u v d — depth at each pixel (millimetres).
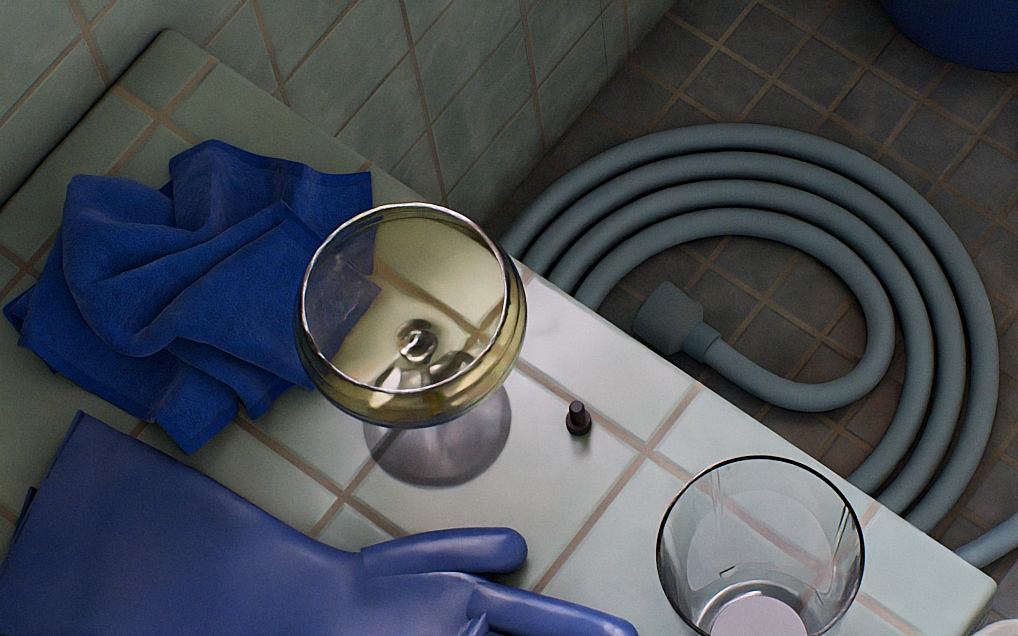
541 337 1405
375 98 1791
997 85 2114
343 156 1456
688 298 2017
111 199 1427
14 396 1413
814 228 2055
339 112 1756
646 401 1386
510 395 1393
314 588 1340
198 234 1397
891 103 2115
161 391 1400
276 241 1396
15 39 1382
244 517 1361
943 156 2093
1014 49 2073
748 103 2124
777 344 2039
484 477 1376
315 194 1437
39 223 1453
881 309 2022
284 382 1402
